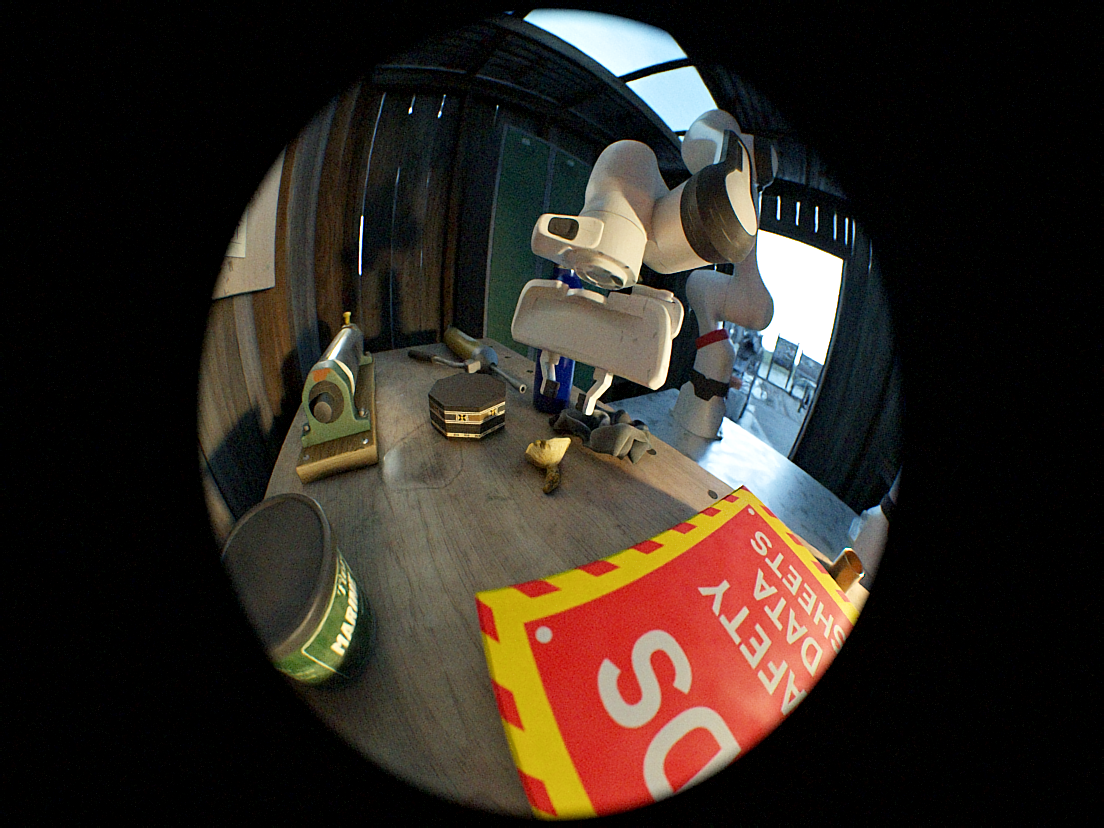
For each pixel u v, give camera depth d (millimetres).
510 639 99
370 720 58
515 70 706
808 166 537
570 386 431
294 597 56
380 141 668
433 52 417
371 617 113
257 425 231
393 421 344
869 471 771
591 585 132
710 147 186
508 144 746
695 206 162
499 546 207
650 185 201
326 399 204
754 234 155
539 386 424
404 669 99
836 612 71
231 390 150
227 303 119
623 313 224
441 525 213
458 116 839
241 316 166
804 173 715
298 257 400
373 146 660
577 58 543
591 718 67
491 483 274
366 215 847
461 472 281
